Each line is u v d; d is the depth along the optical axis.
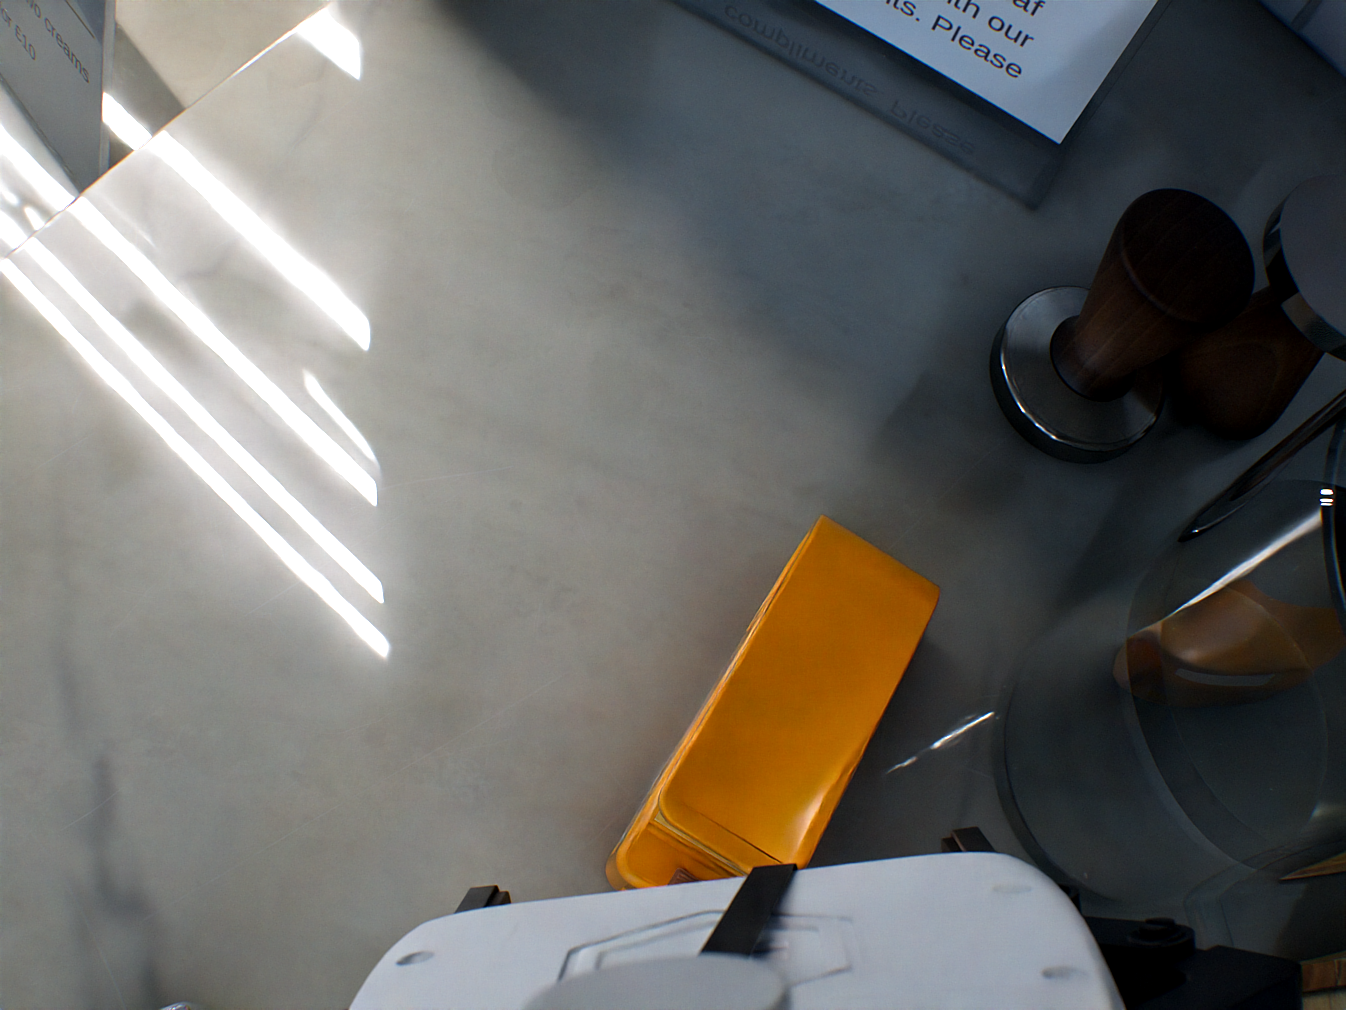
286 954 0.396
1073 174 0.517
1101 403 0.467
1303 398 0.502
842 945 0.184
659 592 0.445
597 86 0.500
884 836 0.431
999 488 0.472
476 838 0.414
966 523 0.467
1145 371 0.476
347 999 0.395
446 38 0.498
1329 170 0.539
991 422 0.480
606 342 0.469
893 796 0.435
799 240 0.491
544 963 0.194
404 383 0.455
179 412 0.442
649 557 0.448
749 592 0.449
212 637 0.422
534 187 0.483
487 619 0.435
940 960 0.174
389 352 0.458
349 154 0.478
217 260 0.459
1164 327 0.408
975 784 0.440
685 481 0.458
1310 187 0.420
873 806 0.433
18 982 0.382
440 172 0.480
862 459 0.469
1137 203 0.410
